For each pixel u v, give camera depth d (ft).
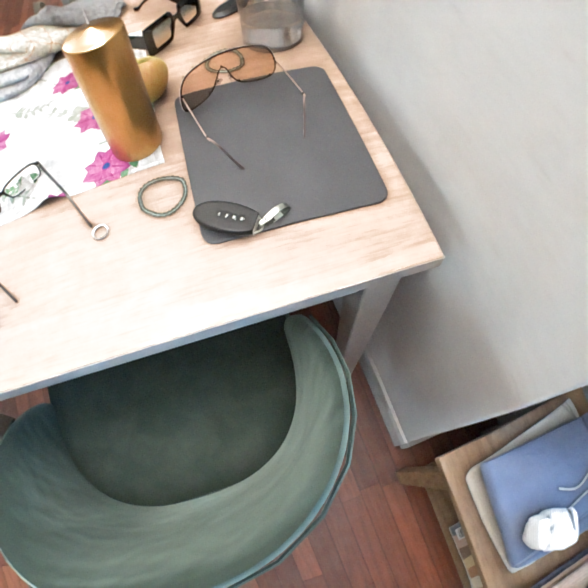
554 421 2.157
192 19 1.969
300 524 1.184
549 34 0.753
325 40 2.043
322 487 1.264
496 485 1.916
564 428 2.053
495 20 0.898
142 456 2.121
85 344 1.373
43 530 1.411
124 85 1.280
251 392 2.241
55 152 1.639
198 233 1.514
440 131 1.429
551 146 0.938
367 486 3.480
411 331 2.455
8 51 1.770
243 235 1.478
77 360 1.353
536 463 1.945
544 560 1.921
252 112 1.707
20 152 1.694
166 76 1.643
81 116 1.752
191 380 2.274
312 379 1.834
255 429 2.170
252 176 1.586
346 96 1.753
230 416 2.199
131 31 2.004
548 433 2.051
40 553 1.254
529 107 0.952
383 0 1.353
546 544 1.641
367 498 3.444
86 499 1.869
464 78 1.160
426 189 1.705
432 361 2.286
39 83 1.881
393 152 1.864
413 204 1.551
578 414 2.187
